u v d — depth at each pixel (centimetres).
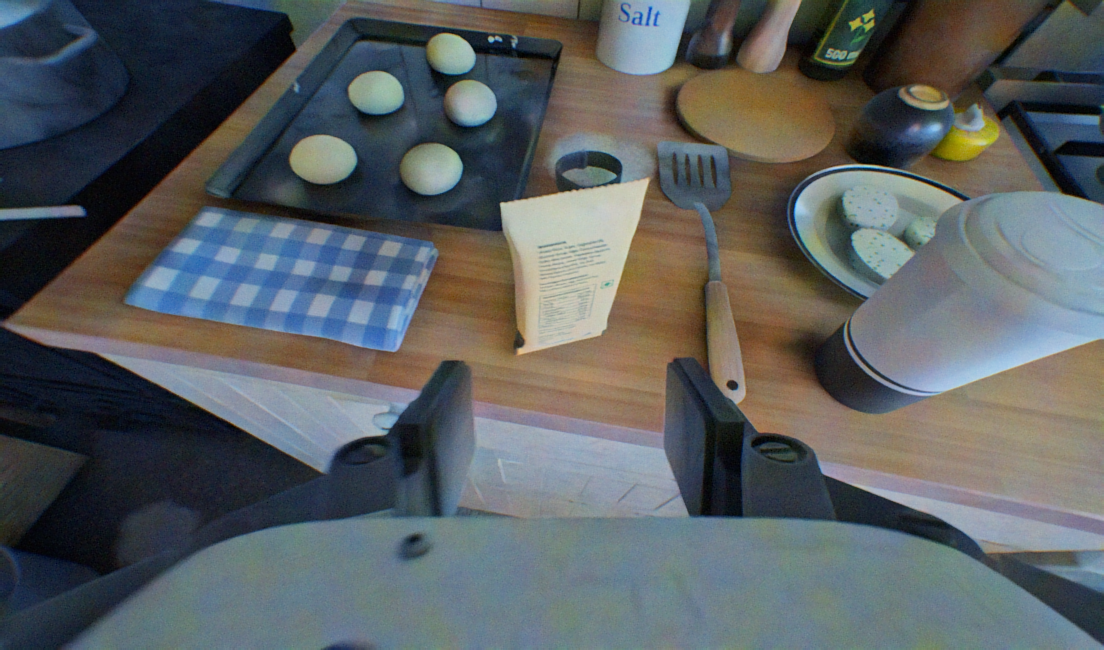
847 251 42.7
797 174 51.4
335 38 61.3
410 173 45.1
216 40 68.7
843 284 40.3
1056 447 34.6
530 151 51.1
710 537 5.4
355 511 7.0
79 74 54.9
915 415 35.5
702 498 9.6
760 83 60.2
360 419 48.8
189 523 102.4
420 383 35.3
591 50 65.3
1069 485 33.1
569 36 67.4
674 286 41.7
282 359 36.0
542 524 5.7
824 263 42.0
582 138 53.6
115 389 72.2
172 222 43.6
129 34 68.1
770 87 59.7
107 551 99.3
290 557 5.3
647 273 42.4
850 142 52.7
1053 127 63.8
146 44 66.9
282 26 73.9
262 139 50.1
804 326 39.7
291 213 45.0
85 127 56.0
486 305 39.7
